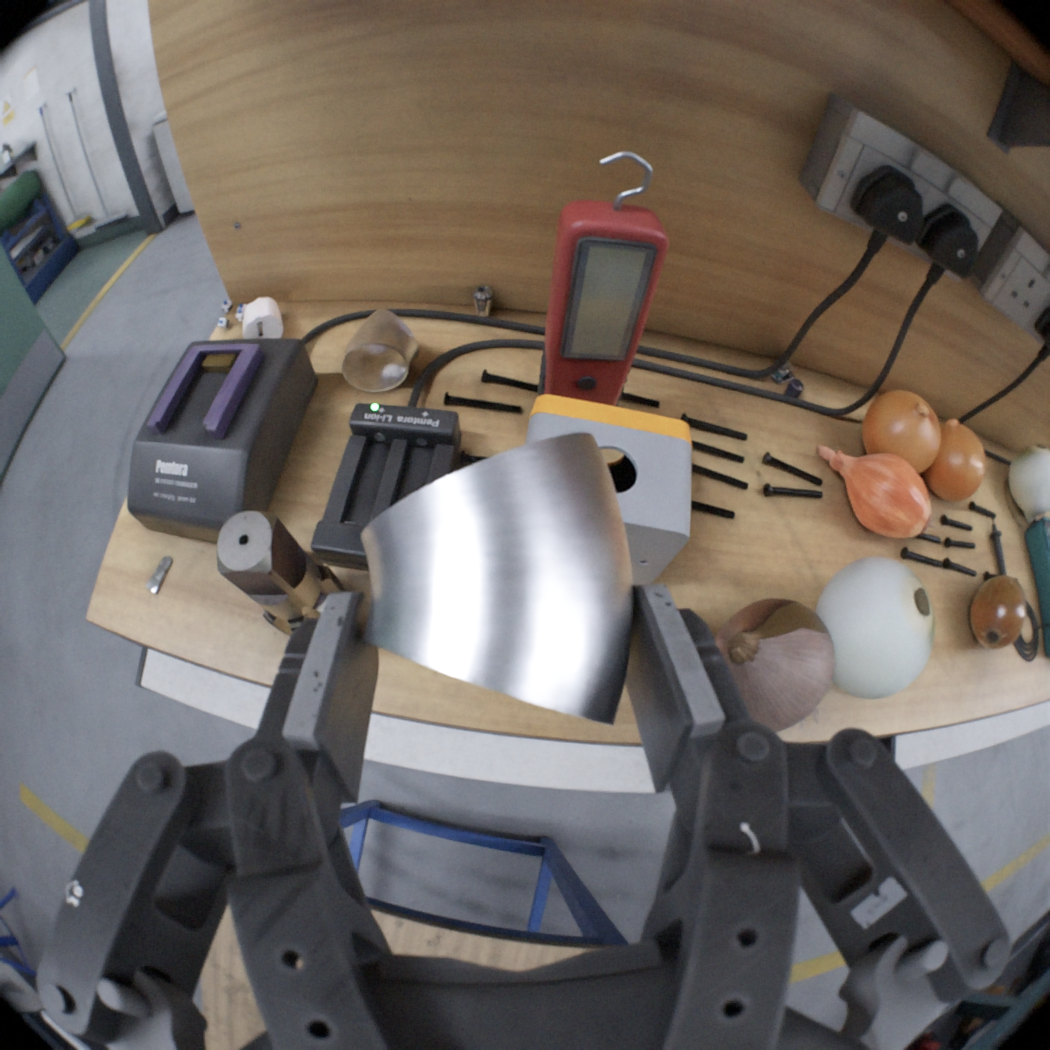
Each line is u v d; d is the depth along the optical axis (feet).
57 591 3.645
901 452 1.042
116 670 3.418
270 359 1.014
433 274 1.277
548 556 0.248
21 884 1.821
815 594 1.043
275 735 0.218
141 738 3.185
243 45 0.553
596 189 0.986
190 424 0.926
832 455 1.149
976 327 0.982
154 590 0.932
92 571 3.809
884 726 0.898
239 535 0.639
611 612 0.265
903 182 0.571
